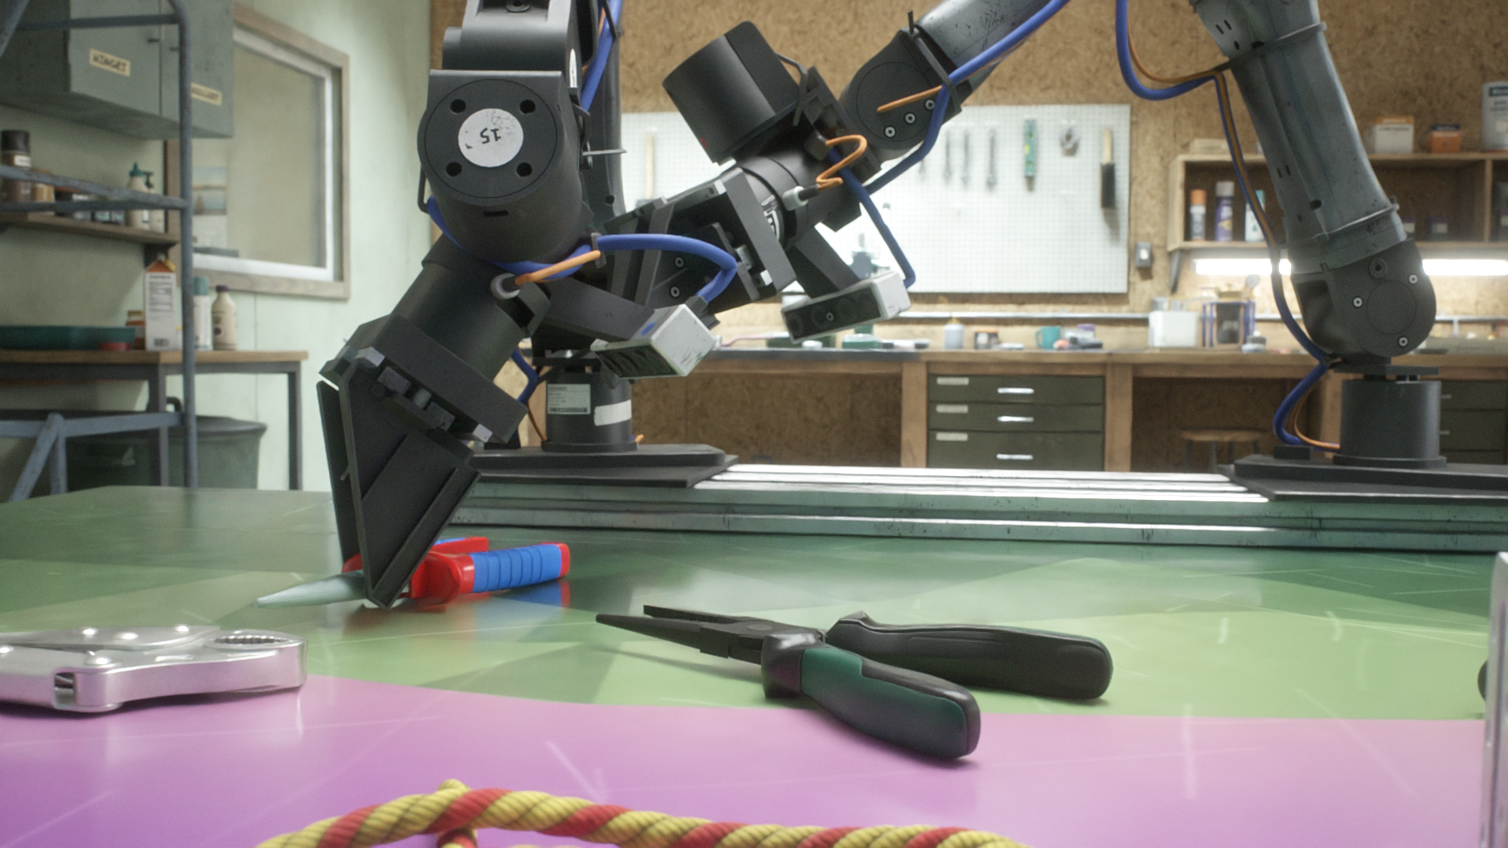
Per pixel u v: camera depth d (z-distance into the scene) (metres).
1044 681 0.456
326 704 0.441
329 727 0.414
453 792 0.300
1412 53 5.102
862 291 0.800
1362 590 0.662
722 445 5.609
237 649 0.448
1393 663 0.507
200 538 0.811
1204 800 0.353
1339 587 0.671
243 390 4.269
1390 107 5.127
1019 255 5.348
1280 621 0.586
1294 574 0.709
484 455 0.893
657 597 0.635
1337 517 0.796
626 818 0.307
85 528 0.849
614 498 0.865
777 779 0.369
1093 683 0.447
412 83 5.528
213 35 3.571
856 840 0.294
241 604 0.608
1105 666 0.446
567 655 0.515
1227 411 5.289
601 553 0.768
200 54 3.513
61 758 0.379
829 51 5.444
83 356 3.033
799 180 0.786
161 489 1.079
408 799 0.298
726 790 0.359
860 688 0.407
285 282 4.498
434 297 0.587
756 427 5.583
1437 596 0.646
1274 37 0.813
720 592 0.649
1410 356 4.454
